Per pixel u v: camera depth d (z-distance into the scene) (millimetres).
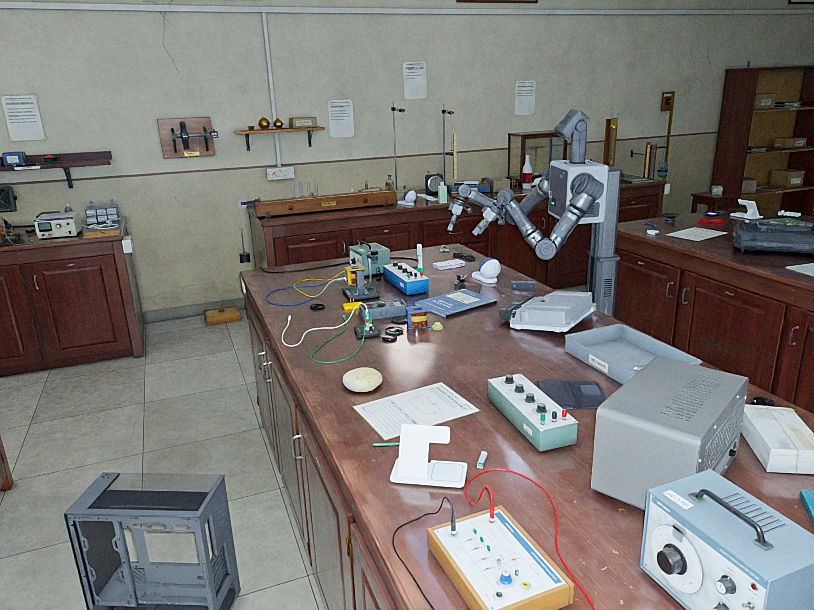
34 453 3305
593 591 1132
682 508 1066
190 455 3231
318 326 2432
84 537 2037
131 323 4369
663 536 1102
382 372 2021
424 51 5292
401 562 1214
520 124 5818
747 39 6465
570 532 1280
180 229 5005
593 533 1275
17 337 4126
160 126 4716
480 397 1839
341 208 4793
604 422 1316
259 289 2911
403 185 5578
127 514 1973
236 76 4824
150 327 5024
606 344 2168
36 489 3002
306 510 2250
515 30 5530
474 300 2625
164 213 4927
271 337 2381
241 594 2331
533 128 5879
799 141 6768
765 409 1598
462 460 1535
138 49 4539
